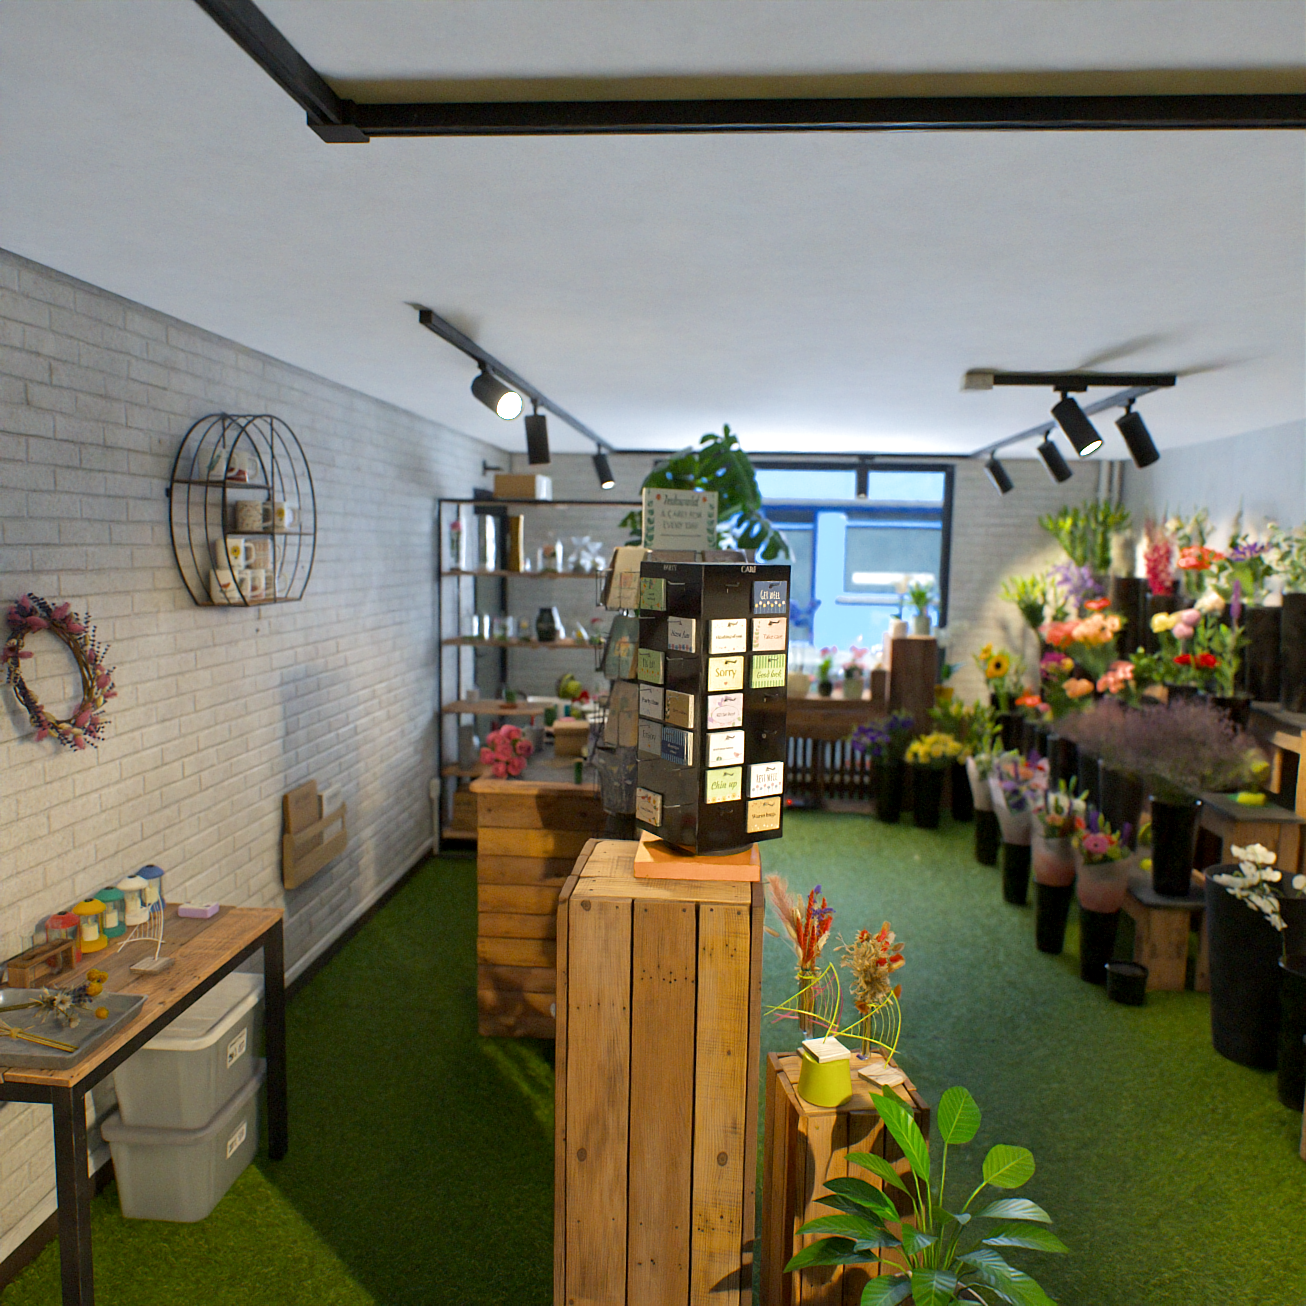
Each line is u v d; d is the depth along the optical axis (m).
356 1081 3.284
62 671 2.523
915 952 4.426
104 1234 2.553
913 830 6.378
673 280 2.451
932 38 1.261
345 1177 2.798
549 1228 2.603
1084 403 4.348
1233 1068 3.497
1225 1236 2.611
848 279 2.410
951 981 4.137
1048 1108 3.210
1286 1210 2.721
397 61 1.350
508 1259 2.500
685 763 1.812
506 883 3.531
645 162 1.693
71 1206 1.957
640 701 1.937
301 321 3.000
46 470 2.447
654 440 6.285
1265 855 3.674
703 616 1.774
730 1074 1.742
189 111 1.522
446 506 5.736
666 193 1.842
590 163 1.703
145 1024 2.165
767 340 3.147
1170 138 1.550
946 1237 2.600
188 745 3.111
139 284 2.589
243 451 3.151
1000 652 6.633
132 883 2.671
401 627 5.038
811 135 1.568
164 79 1.416
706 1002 1.732
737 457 5.024
